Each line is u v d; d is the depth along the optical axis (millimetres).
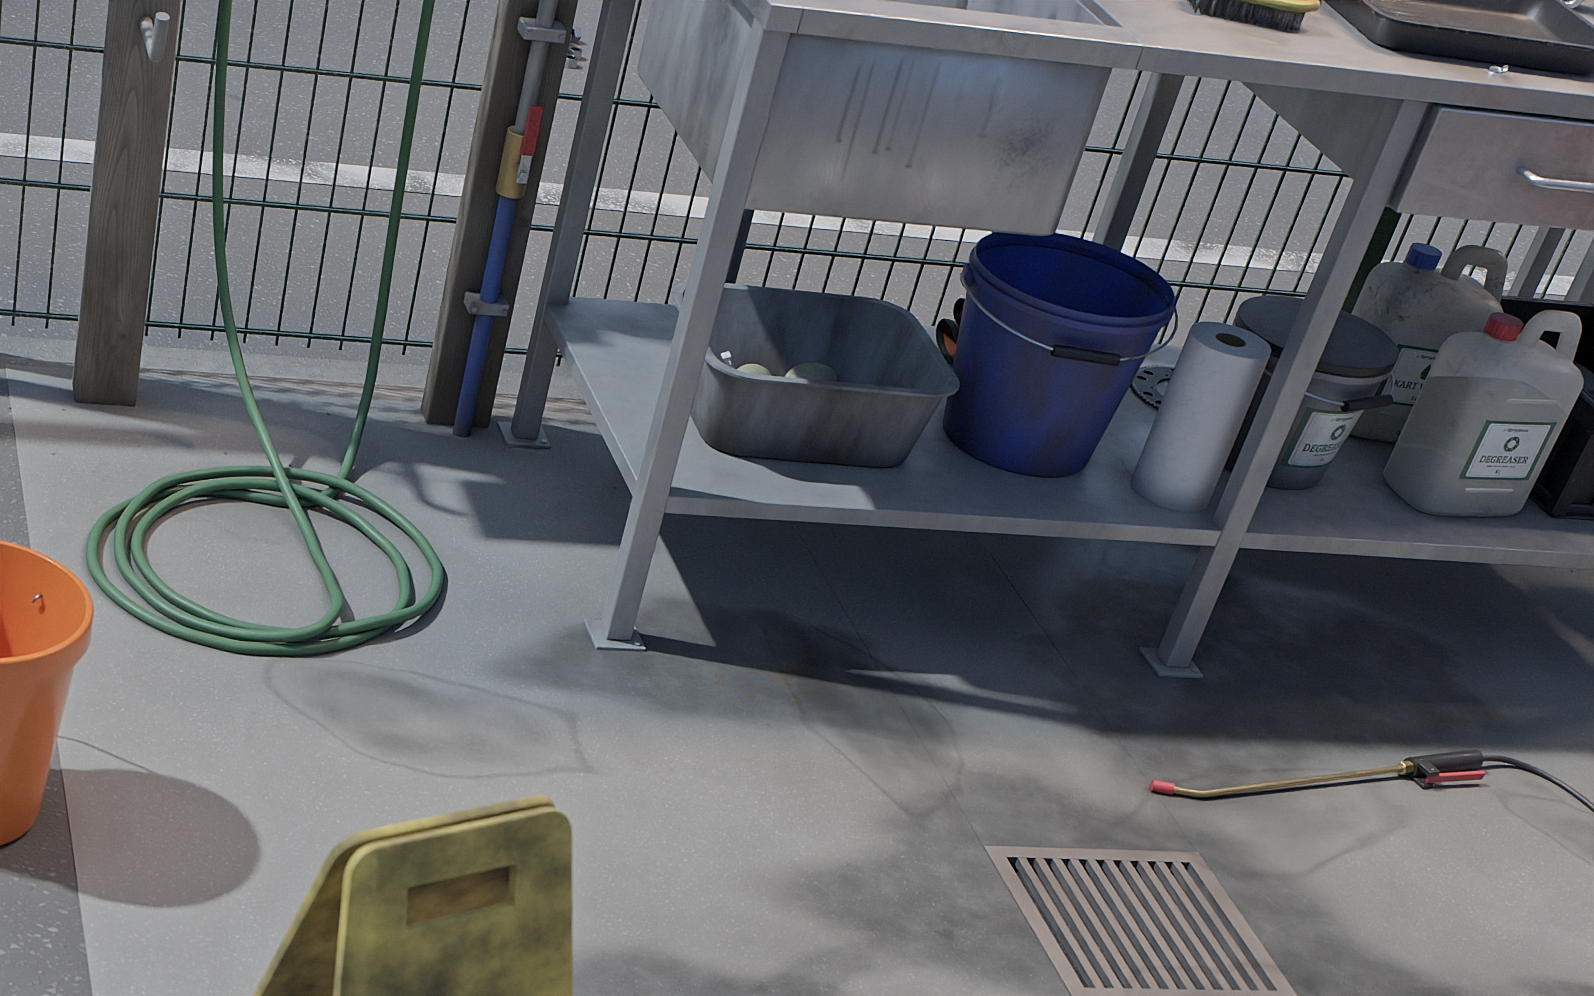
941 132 3068
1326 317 3283
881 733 3355
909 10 2944
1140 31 3028
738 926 2964
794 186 3082
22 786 2804
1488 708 3681
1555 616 3953
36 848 2867
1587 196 3213
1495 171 3168
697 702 3341
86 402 3720
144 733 3078
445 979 1999
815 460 3432
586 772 3168
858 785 3246
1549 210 3217
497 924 2004
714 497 3313
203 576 3390
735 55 3064
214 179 3521
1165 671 3603
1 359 3791
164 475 3589
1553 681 3781
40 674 2678
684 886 3010
